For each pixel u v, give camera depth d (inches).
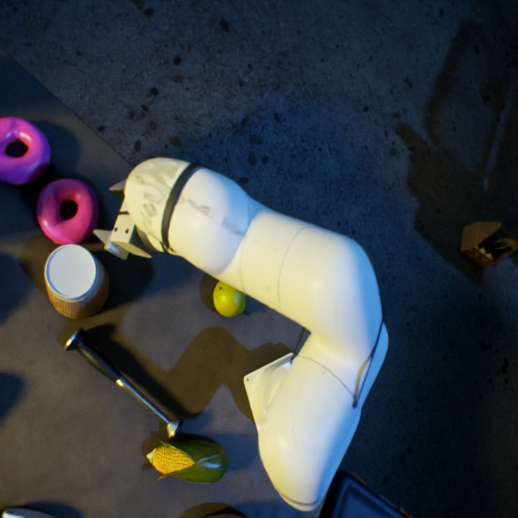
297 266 12.09
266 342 31.02
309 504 15.65
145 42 69.60
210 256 13.38
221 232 12.97
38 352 24.04
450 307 93.53
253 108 77.60
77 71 63.47
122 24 68.20
